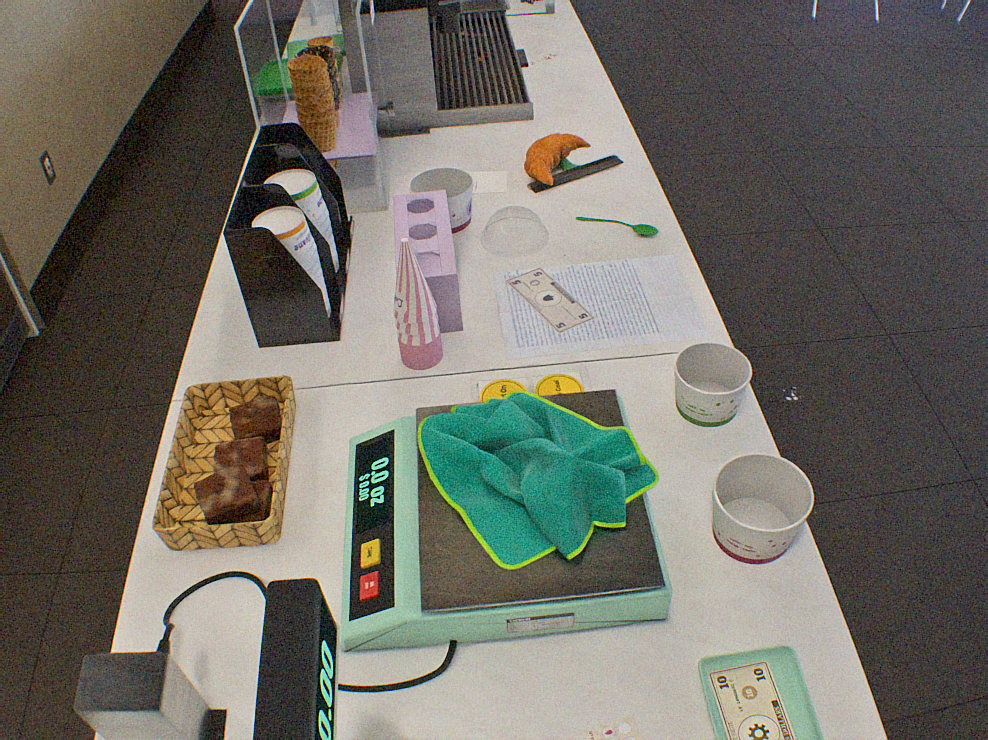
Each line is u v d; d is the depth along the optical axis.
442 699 0.805
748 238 2.867
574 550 0.822
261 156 1.264
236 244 1.089
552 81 1.868
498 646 0.847
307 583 0.496
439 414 0.959
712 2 4.768
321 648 0.480
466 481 0.906
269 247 1.097
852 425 2.194
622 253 1.348
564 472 0.835
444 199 1.299
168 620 0.864
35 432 2.327
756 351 2.433
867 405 2.246
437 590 0.812
